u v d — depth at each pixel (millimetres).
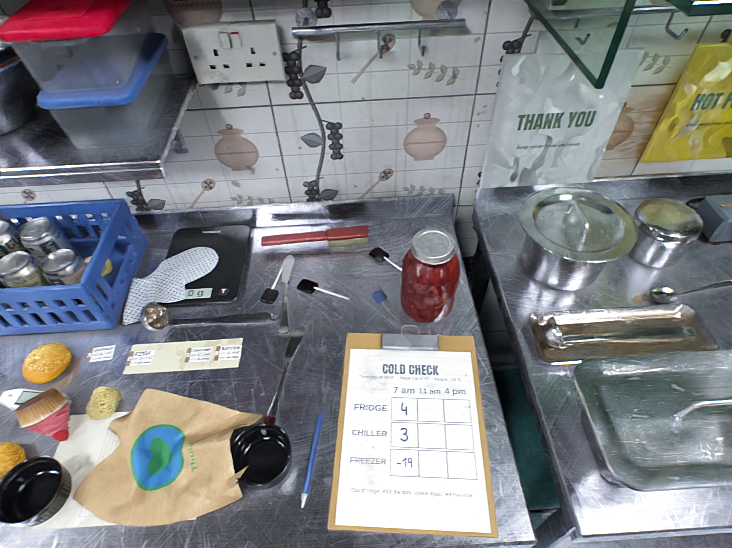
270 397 739
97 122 674
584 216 775
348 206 980
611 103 779
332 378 758
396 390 734
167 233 1010
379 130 883
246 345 807
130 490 625
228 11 710
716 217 875
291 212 984
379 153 923
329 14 721
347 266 927
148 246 984
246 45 716
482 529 598
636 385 608
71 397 749
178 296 860
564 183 900
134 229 923
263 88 807
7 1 684
